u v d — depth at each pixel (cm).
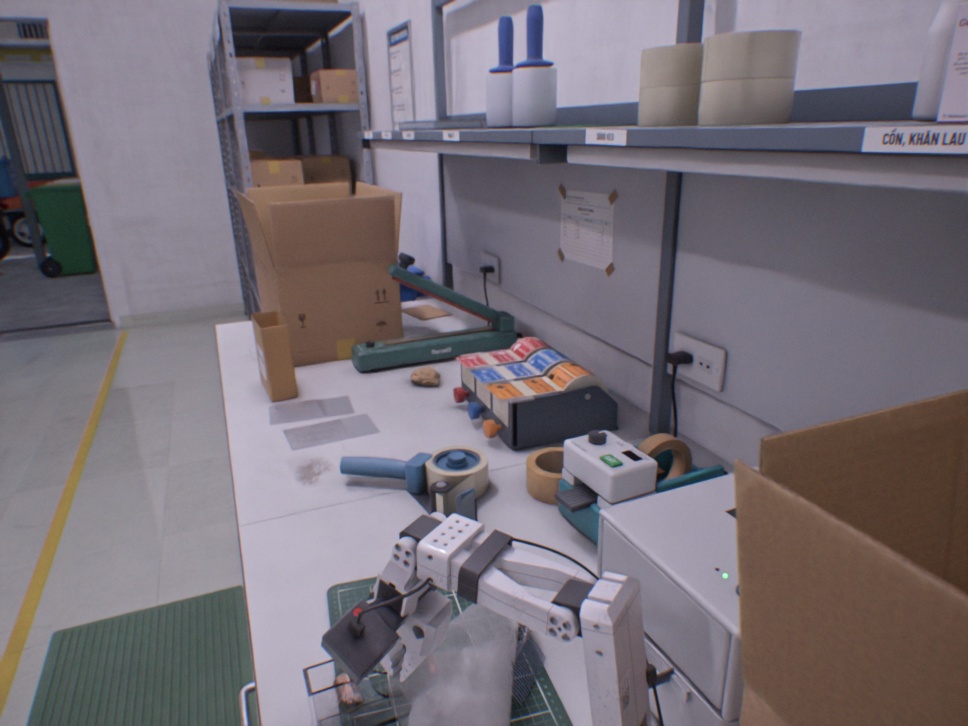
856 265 81.1
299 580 87.6
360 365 159.1
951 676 19.9
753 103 74.2
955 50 43.0
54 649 193.7
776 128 56.8
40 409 366.8
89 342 484.2
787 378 93.9
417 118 245.4
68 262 713.1
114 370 424.4
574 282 145.7
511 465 115.6
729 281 101.6
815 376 89.3
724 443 115.6
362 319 169.4
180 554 236.7
